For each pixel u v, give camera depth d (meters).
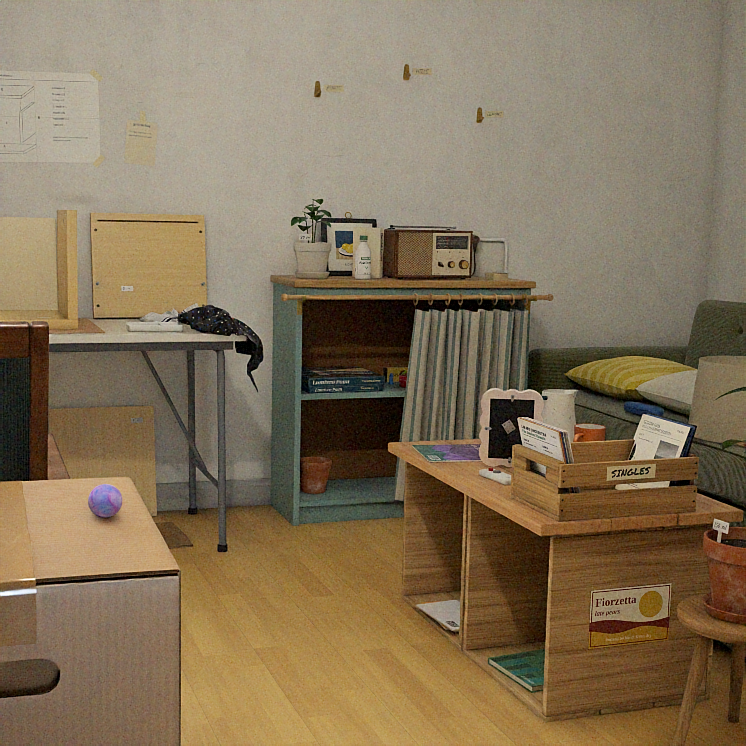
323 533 4.033
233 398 4.328
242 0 4.150
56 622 1.074
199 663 2.843
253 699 2.640
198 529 4.046
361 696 2.671
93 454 4.139
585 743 2.458
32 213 4.011
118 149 4.077
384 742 2.440
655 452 2.669
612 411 4.074
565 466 2.472
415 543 3.342
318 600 3.330
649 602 2.602
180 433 4.280
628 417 3.964
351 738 2.455
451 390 4.166
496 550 2.930
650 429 2.714
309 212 4.146
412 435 4.157
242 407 4.344
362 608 3.271
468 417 4.202
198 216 4.168
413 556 3.345
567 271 4.713
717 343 4.526
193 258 4.150
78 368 4.130
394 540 3.967
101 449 4.149
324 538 3.971
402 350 4.496
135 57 4.056
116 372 4.175
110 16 4.011
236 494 4.365
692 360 4.654
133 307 4.068
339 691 2.696
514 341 4.259
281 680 2.751
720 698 2.708
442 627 3.099
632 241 4.793
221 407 3.719
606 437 4.055
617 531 2.552
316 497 4.184
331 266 4.332
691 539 2.621
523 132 4.571
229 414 4.331
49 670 1.108
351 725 2.517
